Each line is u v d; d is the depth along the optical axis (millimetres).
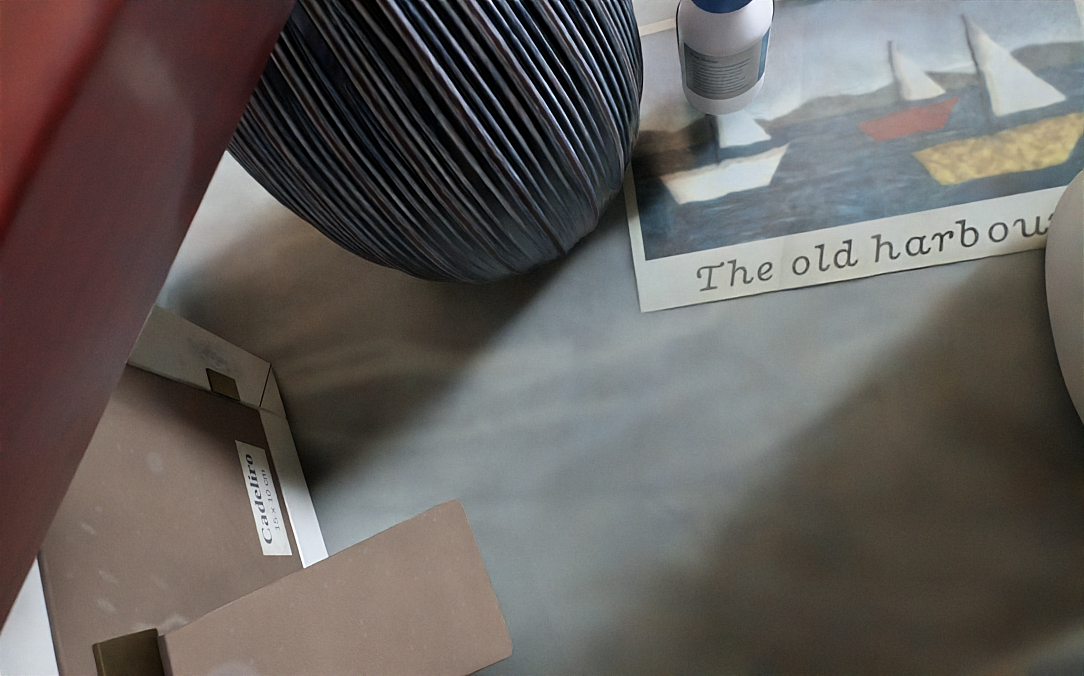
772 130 217
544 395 222
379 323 242
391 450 232
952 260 197
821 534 194
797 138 214
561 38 129
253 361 225
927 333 196
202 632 126
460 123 128
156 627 125
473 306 234
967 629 182
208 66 51
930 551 187
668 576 203
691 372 211
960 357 193
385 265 193
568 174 158
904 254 201
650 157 226
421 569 184
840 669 188
